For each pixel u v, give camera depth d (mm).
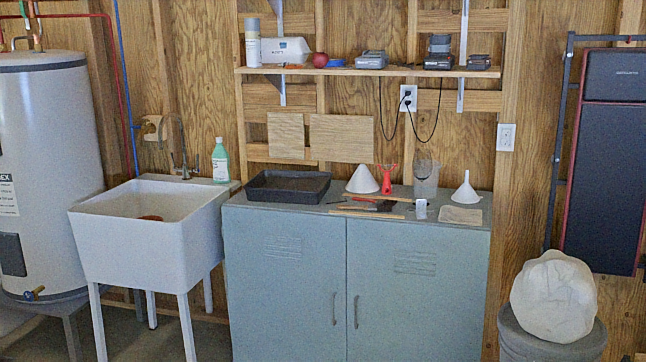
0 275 2617
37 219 2452
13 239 2455
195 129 2823
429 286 2092
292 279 2266
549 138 2326
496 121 2369
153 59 2773
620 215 2191
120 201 2684
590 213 2223
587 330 1519
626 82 2030
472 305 2063
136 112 2898
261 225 2233
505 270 2557
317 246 2185
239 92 2589
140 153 2968
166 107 2731
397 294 2143
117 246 2317
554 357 1531
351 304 2218
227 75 2679
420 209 2122
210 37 2646
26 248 2484
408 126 2399
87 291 2657
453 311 2094
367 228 2096
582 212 2231
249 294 2354
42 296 2560
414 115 2395
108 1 2751
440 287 2080
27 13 2845
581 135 2145
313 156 2560
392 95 2469
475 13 2183
